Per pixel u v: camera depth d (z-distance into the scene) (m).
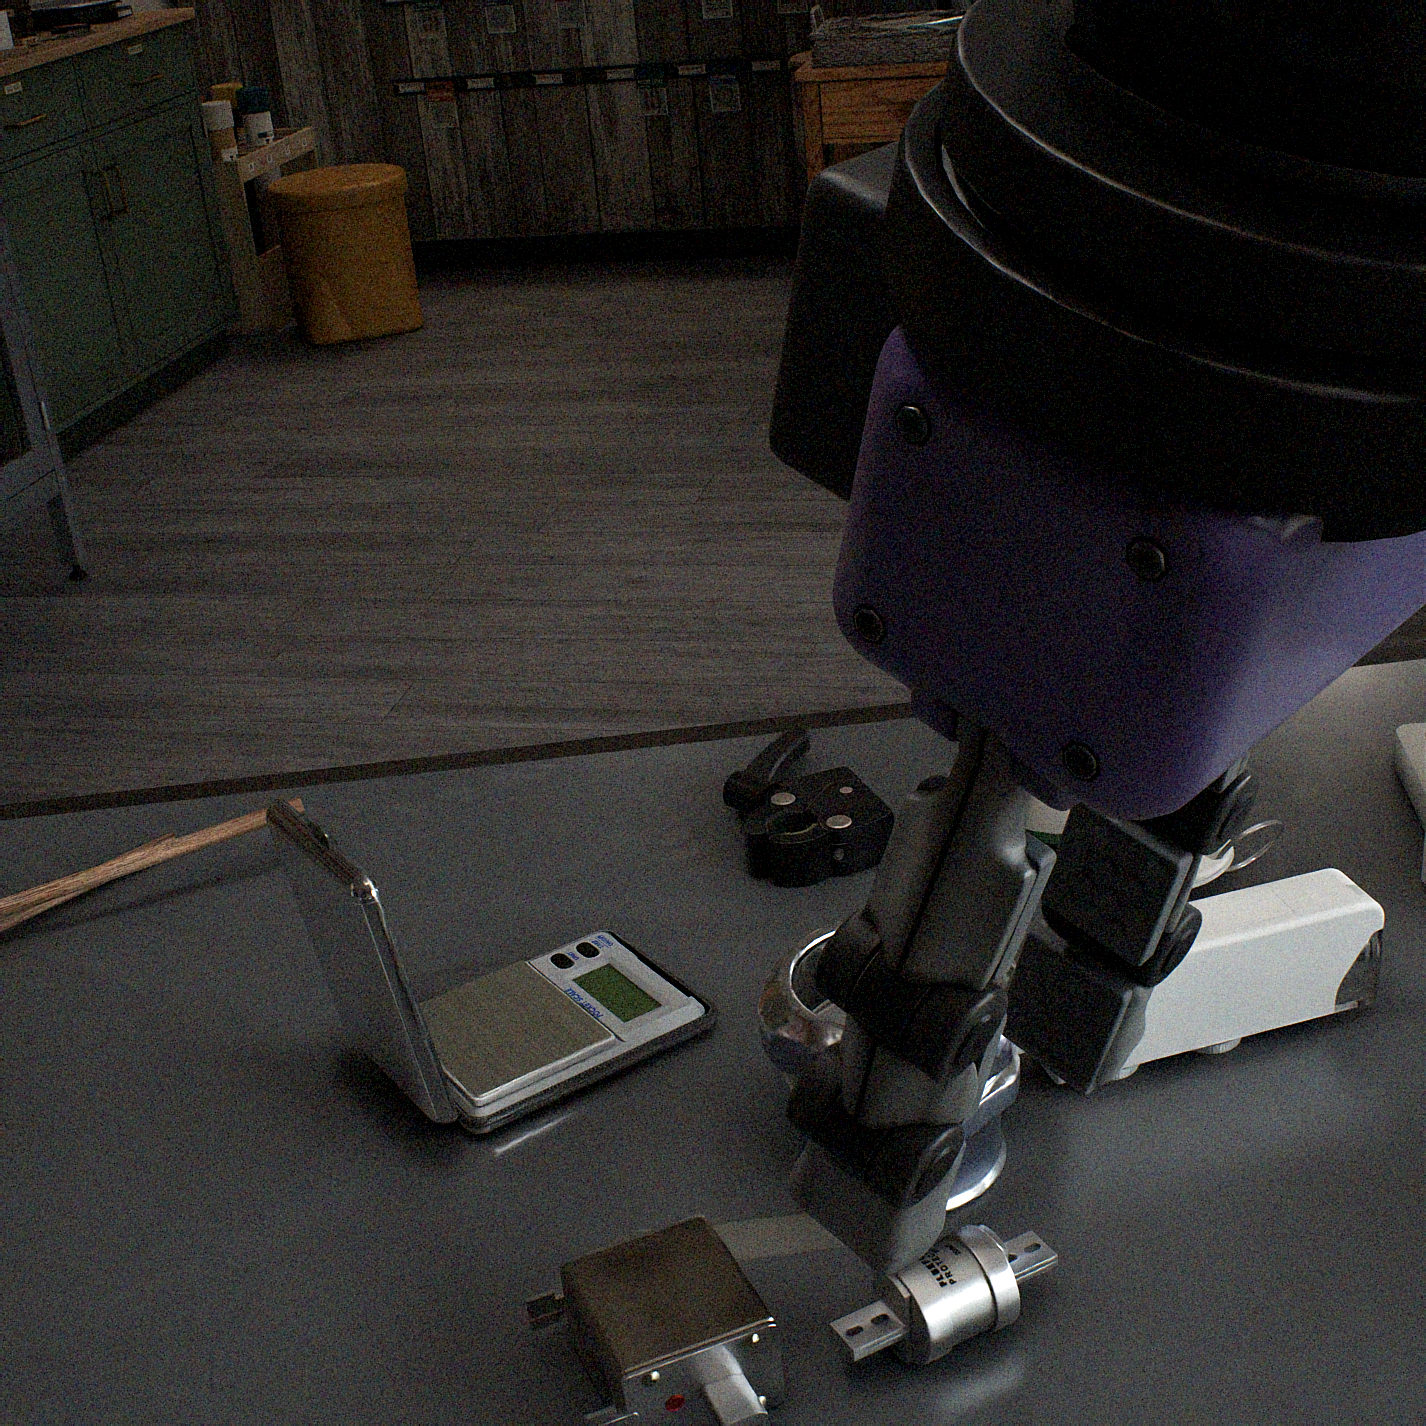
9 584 3.631
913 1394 0.522
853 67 3.825
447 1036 0.670
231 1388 0.546
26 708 3.107
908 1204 0.236
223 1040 0.704
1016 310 0.163
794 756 0.843
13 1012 0.732
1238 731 0.184
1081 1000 0.272
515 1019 0.676
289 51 5.451
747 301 5.021
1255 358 0.156
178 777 2.834
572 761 0.879
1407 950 0.687
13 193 4.025
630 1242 0.544
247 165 5.033
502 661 3.104
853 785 0.792
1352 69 0.147
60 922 0.790
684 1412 0.511
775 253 5.454
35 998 0.740
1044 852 0.208
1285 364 0.156
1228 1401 0.509
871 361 0.202
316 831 0.605
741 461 3.880
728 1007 0.695
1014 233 0.168
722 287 5.179
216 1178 0.632
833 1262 0.572
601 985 0.696
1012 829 0.207
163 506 3.959
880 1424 0.514
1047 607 0.178
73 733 3.005
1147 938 0.259
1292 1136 0.603
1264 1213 0.573
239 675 3.149
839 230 0.197
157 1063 0.694
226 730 2.965
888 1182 0.233
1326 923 0.630
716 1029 0.683
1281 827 0.734
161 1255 0.600
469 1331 0.559
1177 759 0.179
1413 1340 0.522
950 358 0.171
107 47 4.354
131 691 3.130
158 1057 0.697
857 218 0.195
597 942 0.719
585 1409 0.528
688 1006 0.678
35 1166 0.646
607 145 5.371
